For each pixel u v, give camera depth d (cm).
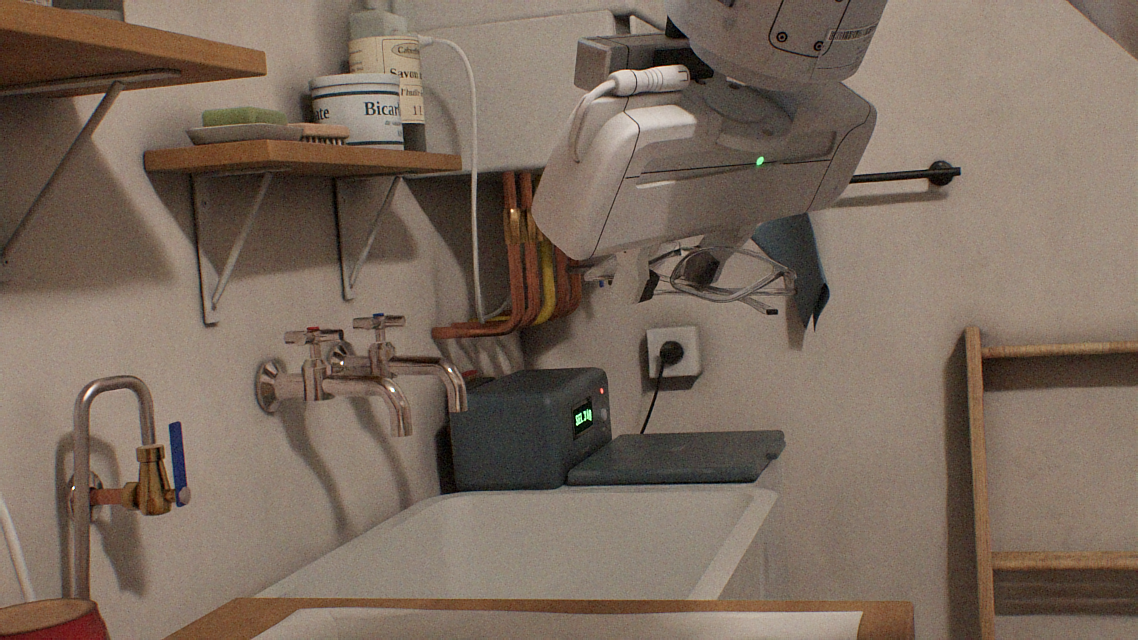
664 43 68.4
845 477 219.8
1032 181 208.0
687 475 176.8
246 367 142.6
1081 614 212.2
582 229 61.9
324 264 161.3
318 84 152.3
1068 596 212.4
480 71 180.3
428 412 190.1
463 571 179.3
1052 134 206.6
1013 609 214.8
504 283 224.6
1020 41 206.6
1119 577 210.2
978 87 208.8
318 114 153.3
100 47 87.7
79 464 107.9
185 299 132.0
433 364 158.5
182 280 131.6
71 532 113.6
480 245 214.2
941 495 216.0
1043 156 207.3
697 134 62.9
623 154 60.4
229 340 139.5
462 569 179.3
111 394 119.8
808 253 208.4
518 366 229.5
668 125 61.3
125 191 123.3
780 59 59.9
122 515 120.5
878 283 215.5
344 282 165.2
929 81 210.6
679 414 226.0
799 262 213.4
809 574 222.8
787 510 222.8
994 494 213.9
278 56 152.7
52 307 112.6
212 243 136.0
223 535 136.6
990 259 210.7
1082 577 211.6
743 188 68.2
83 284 116.7
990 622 201.6
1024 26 206.2
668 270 224.2
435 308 194.6
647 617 102.2
